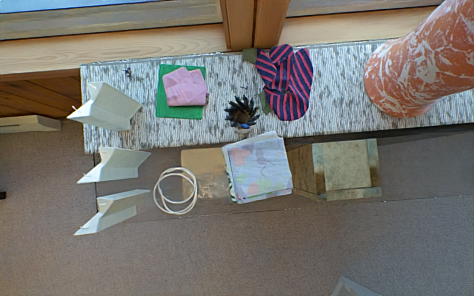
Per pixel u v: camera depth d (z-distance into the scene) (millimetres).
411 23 784
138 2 729
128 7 742
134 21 750
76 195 1482
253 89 730
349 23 784
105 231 1474
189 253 1469
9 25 755
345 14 785
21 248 1471
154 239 1472
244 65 732
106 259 1468
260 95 690
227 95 729
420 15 785
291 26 784
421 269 1464
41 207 1480
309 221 1475
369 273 1463
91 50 782
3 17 741
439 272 1463
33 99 1107
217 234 1473
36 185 1485
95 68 727
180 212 714
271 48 732
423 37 511
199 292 1460
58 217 1478
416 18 785
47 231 1475
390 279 1462
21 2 691
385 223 1474
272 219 1476
